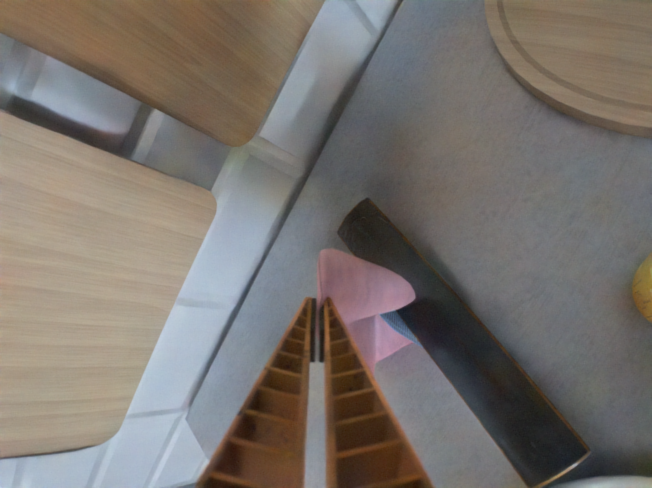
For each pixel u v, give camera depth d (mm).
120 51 225
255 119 320
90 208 261
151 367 426
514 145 280
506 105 290
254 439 85
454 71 329
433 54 348
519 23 279
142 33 228
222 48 269
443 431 270
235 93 295
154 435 487
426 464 272
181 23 241
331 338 130
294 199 452
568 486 187
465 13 333
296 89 378
